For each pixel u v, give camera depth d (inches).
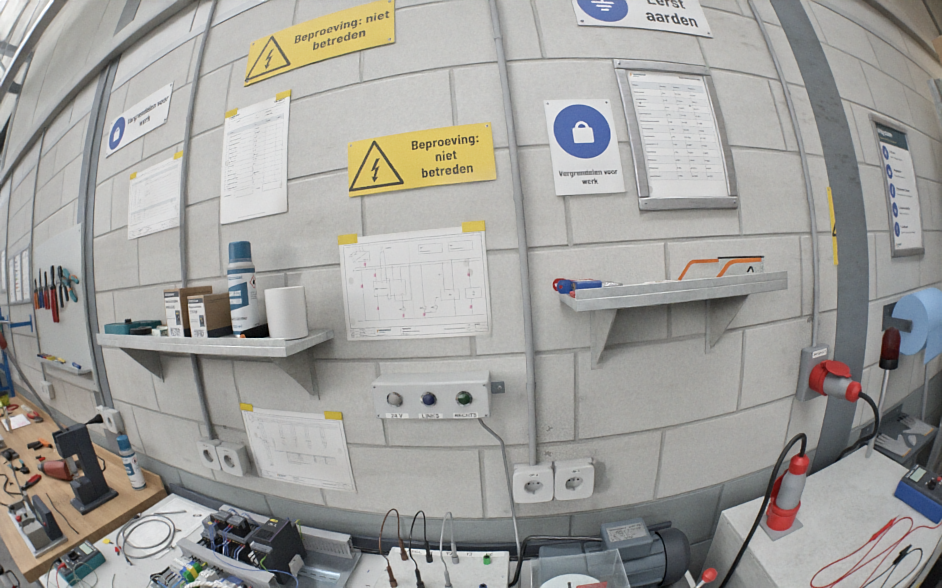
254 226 31.13
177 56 32.44
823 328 24.64
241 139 30.99
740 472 26.25
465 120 28.45
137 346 25.29
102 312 35.43
